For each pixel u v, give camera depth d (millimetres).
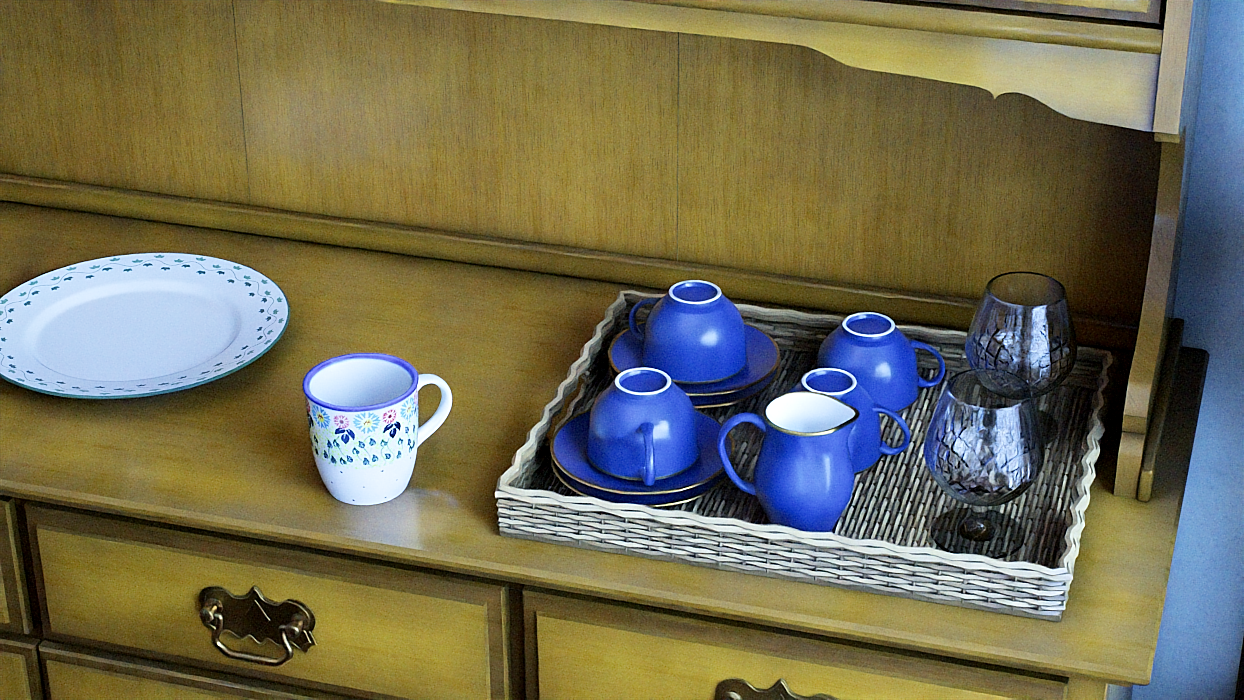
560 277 2170
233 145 2228
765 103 2043
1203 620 2174
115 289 2133
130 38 2208
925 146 2017
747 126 2058
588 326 2084
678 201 2113
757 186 2082
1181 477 1854
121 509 1838
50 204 2307
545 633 1786
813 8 1706
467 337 2068
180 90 2218
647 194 2119
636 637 1762
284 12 2145
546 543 1776
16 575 1934
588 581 1736
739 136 2065
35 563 1920
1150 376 1812
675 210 2118
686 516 1729
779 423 1768
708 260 2131
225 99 2207
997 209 2024
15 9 2231
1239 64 1925
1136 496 1824
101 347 2041
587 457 1817
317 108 2182
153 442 1912
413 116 2155
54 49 2239
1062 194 1999
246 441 1912
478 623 1801
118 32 2209
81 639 1943
